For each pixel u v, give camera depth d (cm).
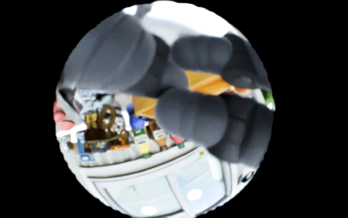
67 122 14.8
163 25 7.8
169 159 49.5
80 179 23.4
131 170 41.3
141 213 75.2
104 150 33.3
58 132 13.7
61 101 8.6
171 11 5.4
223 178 59.0
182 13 5.8
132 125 30.1
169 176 47.7
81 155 26.1
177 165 52.0
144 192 187.1
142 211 82.3
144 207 106.9
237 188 46.2
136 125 29.9
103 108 10.7
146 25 7.2
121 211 20.7
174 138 43.6
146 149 37.5
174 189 44.0
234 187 45.7
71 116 15.0
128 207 97.5
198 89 29.2
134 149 49.6
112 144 20.9
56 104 7.0
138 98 19.6
